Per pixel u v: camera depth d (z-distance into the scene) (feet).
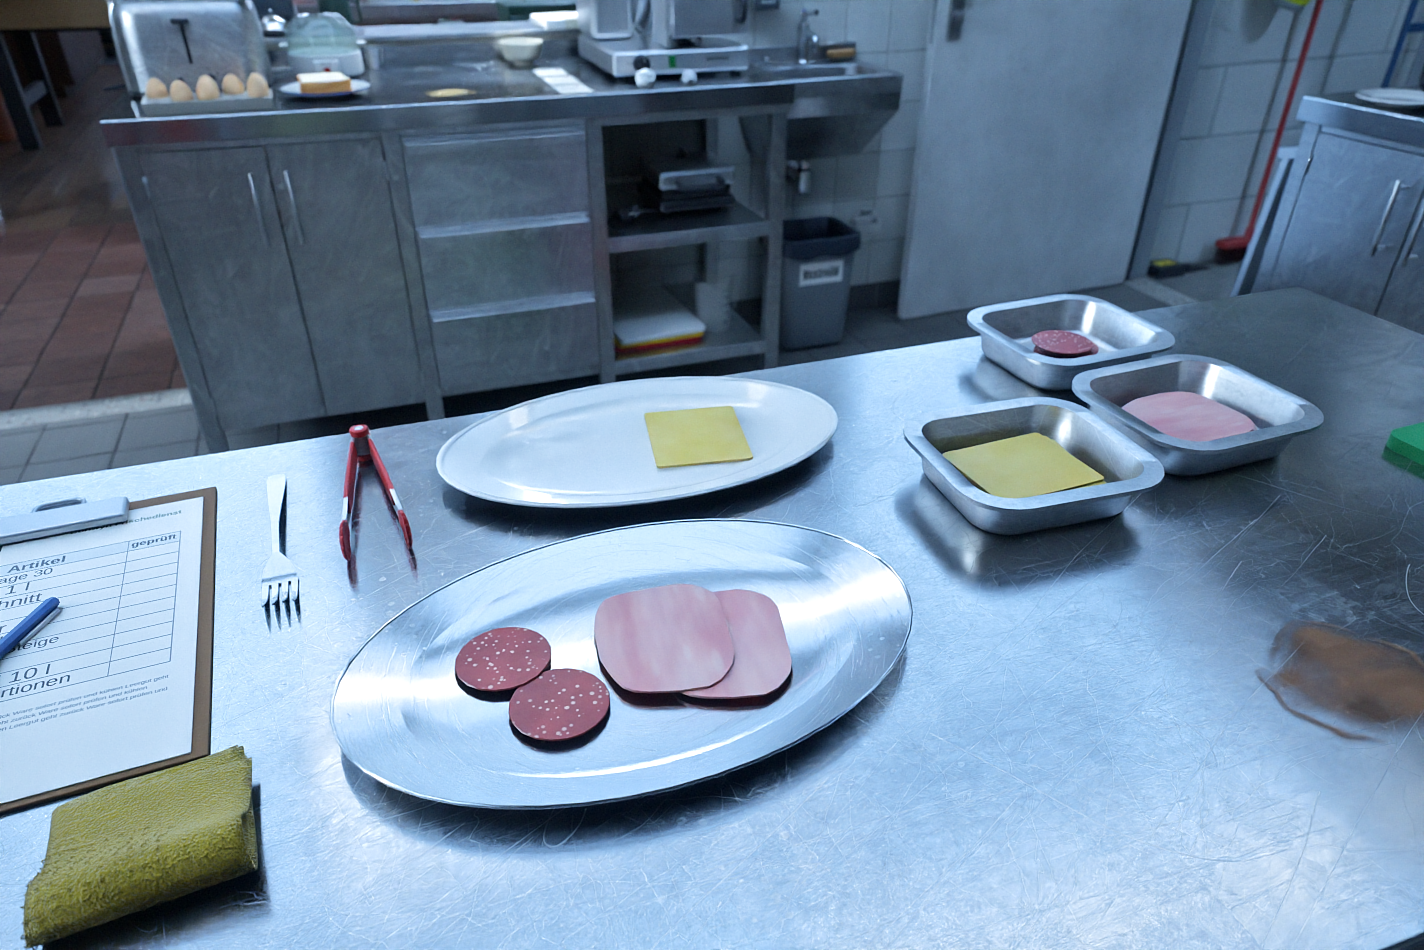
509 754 1.839
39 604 2.214
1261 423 2.920
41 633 2.128
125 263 12.970
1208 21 11.013
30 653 2.073
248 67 7.193
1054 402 2.825
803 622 2.171
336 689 1.913
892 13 9.933
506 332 8.234
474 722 1.911
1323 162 7.315
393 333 7.911
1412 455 2.798
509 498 2.518
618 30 8.263
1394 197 6.761
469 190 7.561
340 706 1.883
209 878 1.554
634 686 1.968
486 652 2.064
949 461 2.641
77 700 1.954
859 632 2.102
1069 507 2.450
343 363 7.894
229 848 1.563
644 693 1.979
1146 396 3.079
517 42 8.736
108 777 1.791
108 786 1.762
